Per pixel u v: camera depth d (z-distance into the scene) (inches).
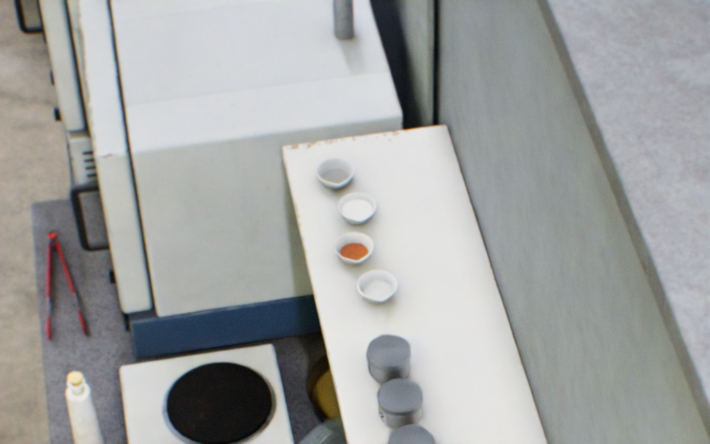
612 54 78.13
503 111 96.70
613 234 77.46
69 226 138.94
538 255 93.53
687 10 80.24
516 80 92.17
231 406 123.35
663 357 72.55
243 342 130.17
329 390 127.97
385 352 100.45
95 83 119.20
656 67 77.61
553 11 80.07
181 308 126.14
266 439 122.15
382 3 135.45
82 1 124.90
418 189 111.26
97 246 122.88
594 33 79.04
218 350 130.92
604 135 74.74
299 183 111.46
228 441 121.43
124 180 116.59
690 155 74.01
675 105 76.02
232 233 121.73
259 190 119.28
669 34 79.10
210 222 120.52
